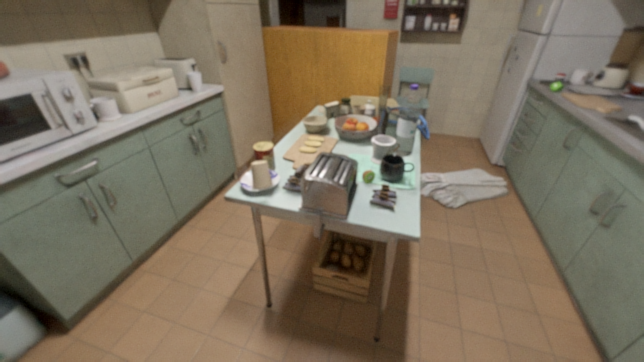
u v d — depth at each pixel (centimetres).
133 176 143.2
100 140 121.3
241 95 221.0
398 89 322.7
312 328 131.6
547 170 176.7
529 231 188.9
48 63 136.3
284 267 162.5
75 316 132.0
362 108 159.0
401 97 313.1
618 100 164.9
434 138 323.0
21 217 101.8
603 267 120.6
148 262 165.5
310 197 86.0
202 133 188.3
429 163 271.2
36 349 123.4
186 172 179.5
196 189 191.3
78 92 115.6
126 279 155.2
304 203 88.2
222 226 192.8
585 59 201.6
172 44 191.8
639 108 151.9
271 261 166.3
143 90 147.2
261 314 137.6
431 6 258.0
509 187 235.2
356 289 136.8
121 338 127.5
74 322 132.0
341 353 122.1
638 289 103.0
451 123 324.6
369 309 140.0
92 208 121.8
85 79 150.3
